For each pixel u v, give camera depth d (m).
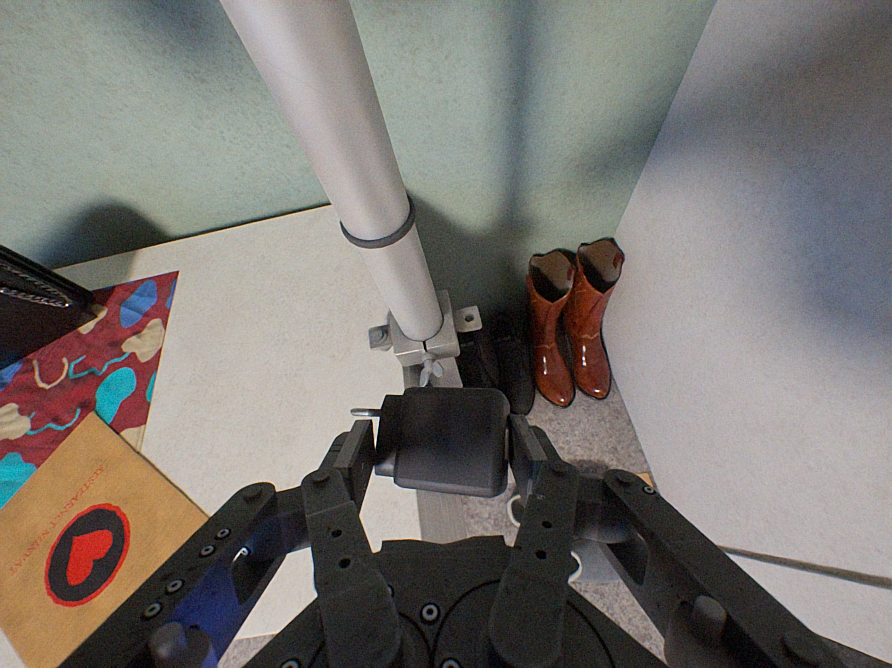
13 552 0.341
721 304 0.486
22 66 0.345
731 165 0.423
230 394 0.389
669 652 0.070
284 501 0.104
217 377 0.401
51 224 0.507
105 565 0.325
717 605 0.066
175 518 0.336
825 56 0.302
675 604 0.078
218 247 0.494
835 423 0.360
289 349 0.405
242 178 0.495
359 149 0.162
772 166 0.372
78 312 0.444
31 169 0.434
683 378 0.609
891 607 0.329
